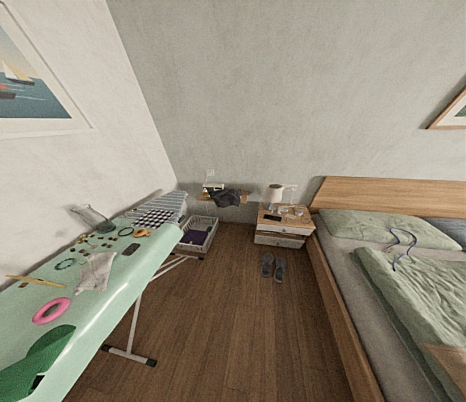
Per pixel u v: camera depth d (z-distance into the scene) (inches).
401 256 31.50
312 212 54.49
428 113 29.33
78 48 23.49
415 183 38.98
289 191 50.97
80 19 23.25
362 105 30.29
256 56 27.83
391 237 36.45
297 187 49.05
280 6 23.18
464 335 20.30
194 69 30.98
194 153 46.58
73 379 13.86
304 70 28.04
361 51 25.04
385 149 35.60
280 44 26.15
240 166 47.02
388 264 29.42
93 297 17.26
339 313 28.87
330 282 33.34
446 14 21.09
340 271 33.78
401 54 24.50
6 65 17.23
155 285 46.16
